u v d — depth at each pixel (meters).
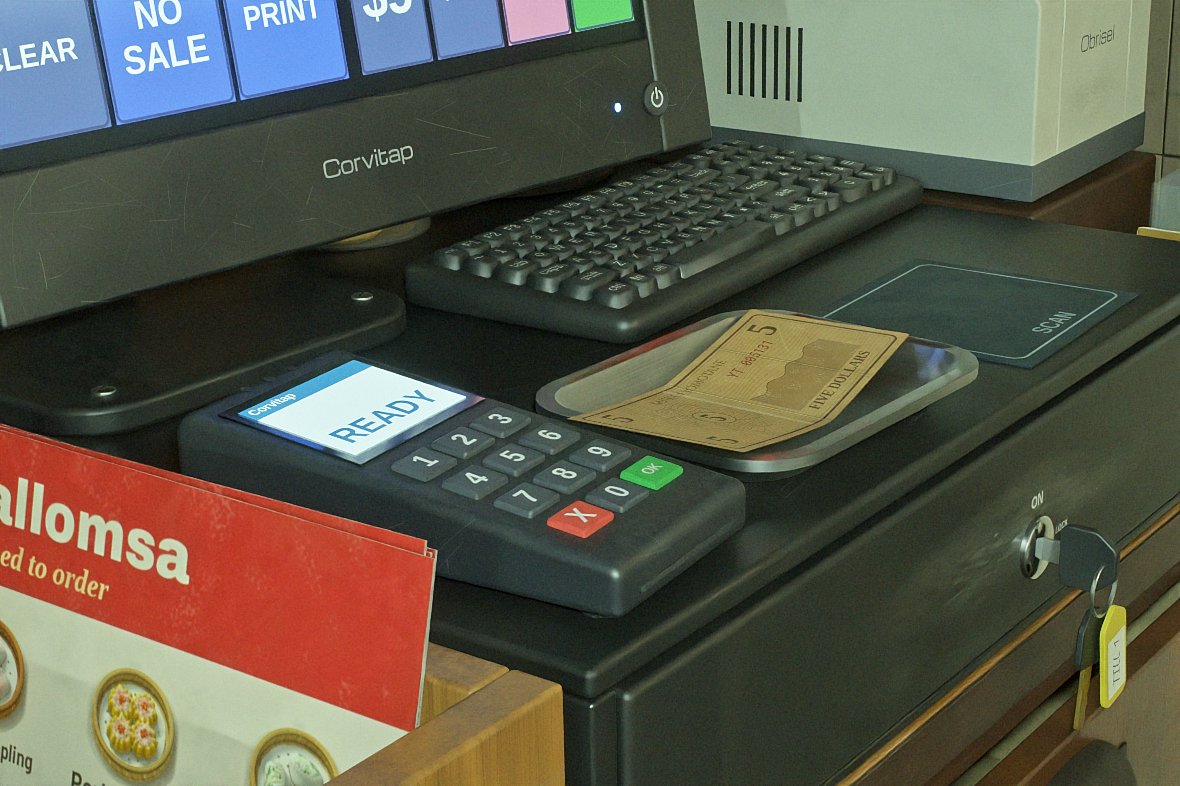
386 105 0.810
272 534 0.609
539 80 0.867
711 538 0.652
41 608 0.668
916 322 0.880
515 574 0.626
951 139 1.061
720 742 0.651
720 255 0.925
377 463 0.656
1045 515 0.822
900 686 0.748
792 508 0.698
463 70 0.842
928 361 0.801
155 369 0.806
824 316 0.890
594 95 0.889
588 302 0.872
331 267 0.976
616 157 0.901
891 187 1.045
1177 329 0.909
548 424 0.689
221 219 0.759
